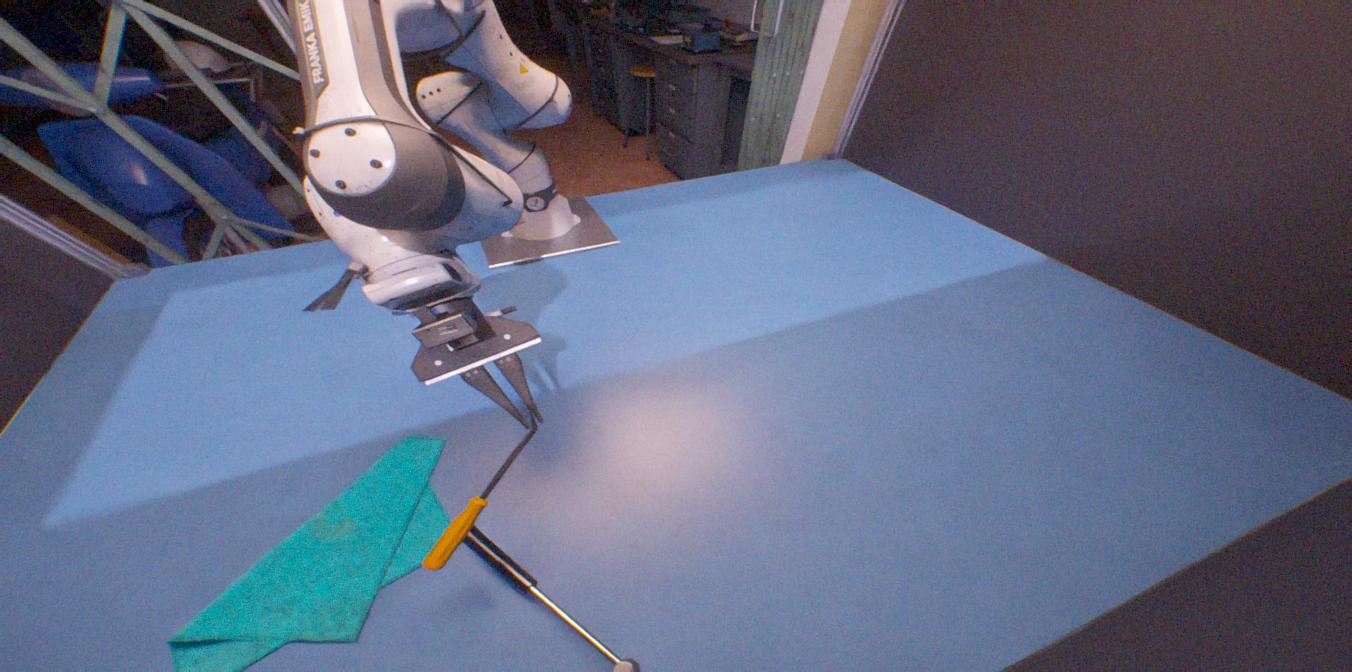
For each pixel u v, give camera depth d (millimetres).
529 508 527
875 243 956
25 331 698
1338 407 621
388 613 447
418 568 479
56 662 421
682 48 1940
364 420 625
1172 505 520
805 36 1084
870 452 577
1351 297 592
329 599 452
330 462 576
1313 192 585
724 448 585
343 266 915
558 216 946
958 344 724
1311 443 579
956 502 526
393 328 770
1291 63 560
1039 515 513
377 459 579
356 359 715
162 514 527
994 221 981
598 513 522
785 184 1180
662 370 689
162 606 455
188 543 501
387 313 800
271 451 589
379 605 453
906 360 699
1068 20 733
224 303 828
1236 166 635
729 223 1028
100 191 1343
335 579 466
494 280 872
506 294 838
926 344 725
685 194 1143
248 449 592
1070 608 444
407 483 545
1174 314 766
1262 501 523
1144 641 365
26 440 607
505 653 422
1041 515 513
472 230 372
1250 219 644
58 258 798
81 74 1147
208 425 622
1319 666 265
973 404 633
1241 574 412
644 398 648
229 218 990
